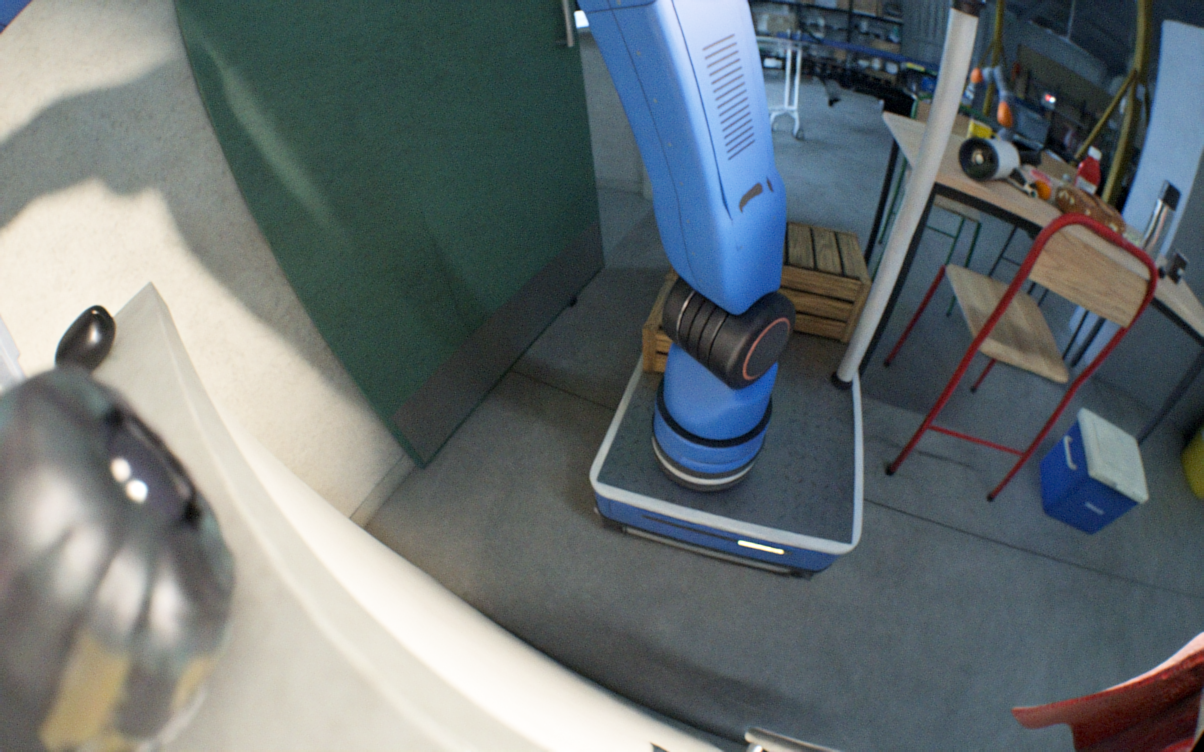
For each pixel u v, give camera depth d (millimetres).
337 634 52
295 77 472
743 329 445
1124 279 268
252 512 73
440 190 866
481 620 552
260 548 63
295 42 437
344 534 346
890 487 881
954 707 431
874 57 6215
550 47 976
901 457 854
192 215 442
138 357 132
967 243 1688
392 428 958
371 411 941
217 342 551
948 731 395
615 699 457
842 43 5194
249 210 537
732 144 289
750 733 182
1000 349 593
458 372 1125
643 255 1780
